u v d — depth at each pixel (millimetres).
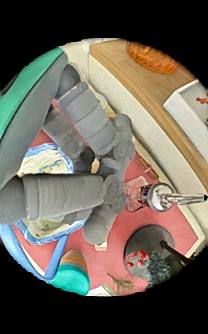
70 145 89
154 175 342
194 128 101
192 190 326
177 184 375
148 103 121
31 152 217
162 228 328
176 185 383
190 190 334
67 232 204
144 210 342
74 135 90
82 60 367
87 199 53
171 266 165
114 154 69
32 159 243
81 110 54
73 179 51
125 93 318
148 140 368
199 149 109
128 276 300
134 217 335
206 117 118
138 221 334
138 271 296
